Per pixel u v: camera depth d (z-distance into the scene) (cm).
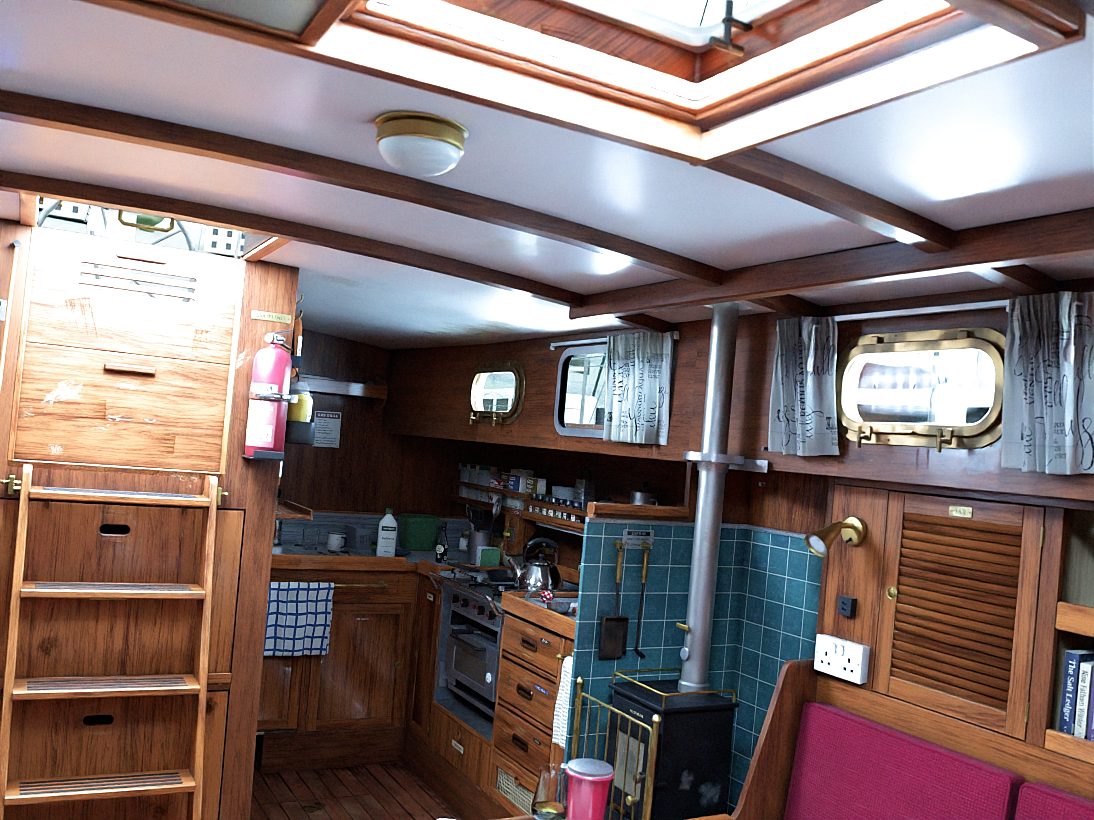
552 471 440.0
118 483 265.0
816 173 144.0
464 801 363.8
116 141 169.4
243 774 283.0
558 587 370.1
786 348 224.1
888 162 135.7
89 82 138.6
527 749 324.5
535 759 319.7
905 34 97.0
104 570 263.6
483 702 369.8
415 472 478.7
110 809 264.9
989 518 196.2
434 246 234.3
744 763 265.3
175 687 249.6
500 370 372.5
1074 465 163.9
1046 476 173.3
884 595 218.1
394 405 460.8
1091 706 176.7
